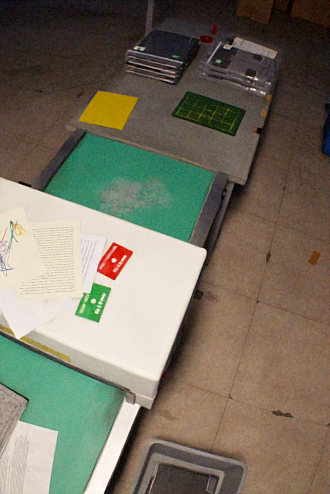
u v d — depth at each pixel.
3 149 2.537
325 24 4.349
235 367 1.889
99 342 0.793
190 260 0.923
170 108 1.758
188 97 1.814
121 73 1.890
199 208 1.437
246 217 2.408
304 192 2.582
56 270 0.870
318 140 2.917
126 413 1.012
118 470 1.558
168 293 0.871
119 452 0.949
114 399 1.041
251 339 1.978
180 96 1.818
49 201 0.976
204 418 1.736
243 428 1.721
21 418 0.973
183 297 0.869
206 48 2.123
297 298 2.134
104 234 0.938
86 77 3.070
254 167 2.656
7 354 1.071
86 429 0.984
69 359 0.881
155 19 3.824
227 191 1.693
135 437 1.656
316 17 4.298
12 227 0.921
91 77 3.075
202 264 0.929
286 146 2.822
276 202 2.502
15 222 0.930
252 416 1.757
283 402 1.805
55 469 0.906
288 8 4.525
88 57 3.258
